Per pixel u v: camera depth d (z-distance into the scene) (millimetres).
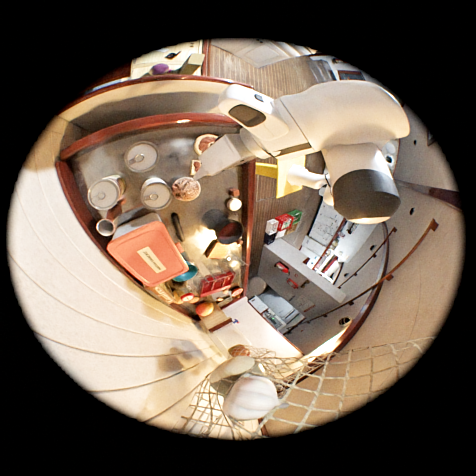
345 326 725
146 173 270
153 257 325
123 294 263
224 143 119
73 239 139
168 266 377
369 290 857
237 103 59
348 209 117
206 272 700
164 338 299
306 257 2438
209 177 390
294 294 2564
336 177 122
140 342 180
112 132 121
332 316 1328
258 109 64
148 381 81
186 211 422
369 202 88
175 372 174
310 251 4334
